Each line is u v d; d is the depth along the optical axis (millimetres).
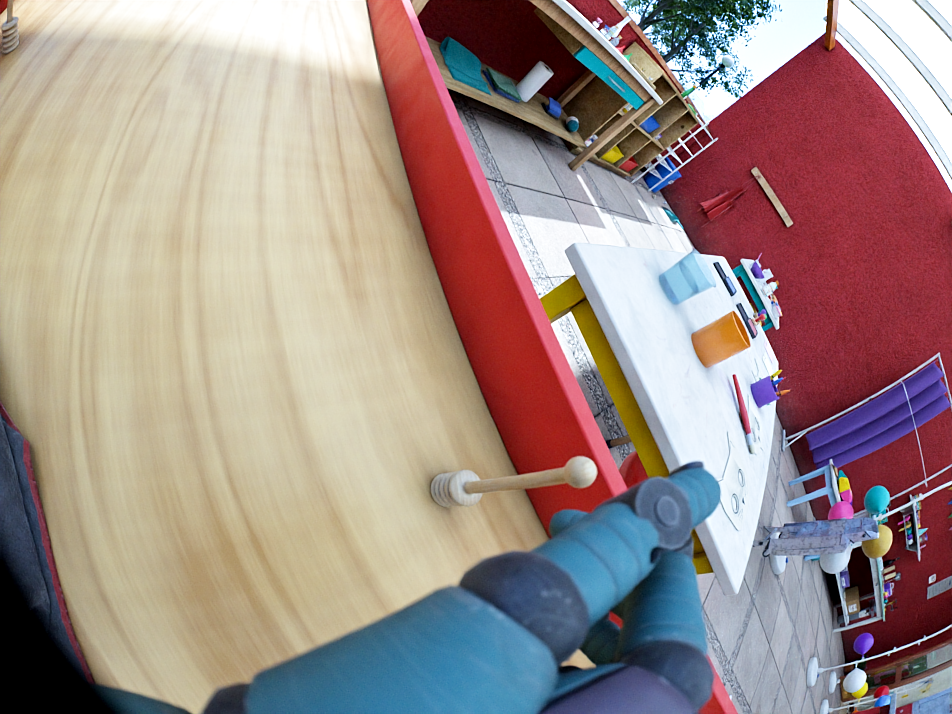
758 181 3479
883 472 2340
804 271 3200
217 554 71
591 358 1356
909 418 2105
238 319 137
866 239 2725
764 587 1312
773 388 806
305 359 157
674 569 56
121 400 69
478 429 213
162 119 129
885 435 2241
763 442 687
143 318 94
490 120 1865
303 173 211
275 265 168
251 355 135
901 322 2435
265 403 129
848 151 2792
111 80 92
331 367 166
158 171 122
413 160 283
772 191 3381
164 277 111
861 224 2757
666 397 452
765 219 3477
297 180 204
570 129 2115
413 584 126
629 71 1601
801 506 2574
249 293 148
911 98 1950
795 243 3263
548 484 123
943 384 1847
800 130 3135
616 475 177
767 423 788
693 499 64
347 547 117
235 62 194
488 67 1806
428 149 269
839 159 2872
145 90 119
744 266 2380
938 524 1581
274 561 89
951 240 2008
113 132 95
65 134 60
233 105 182
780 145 3306
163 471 72
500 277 217
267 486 108
